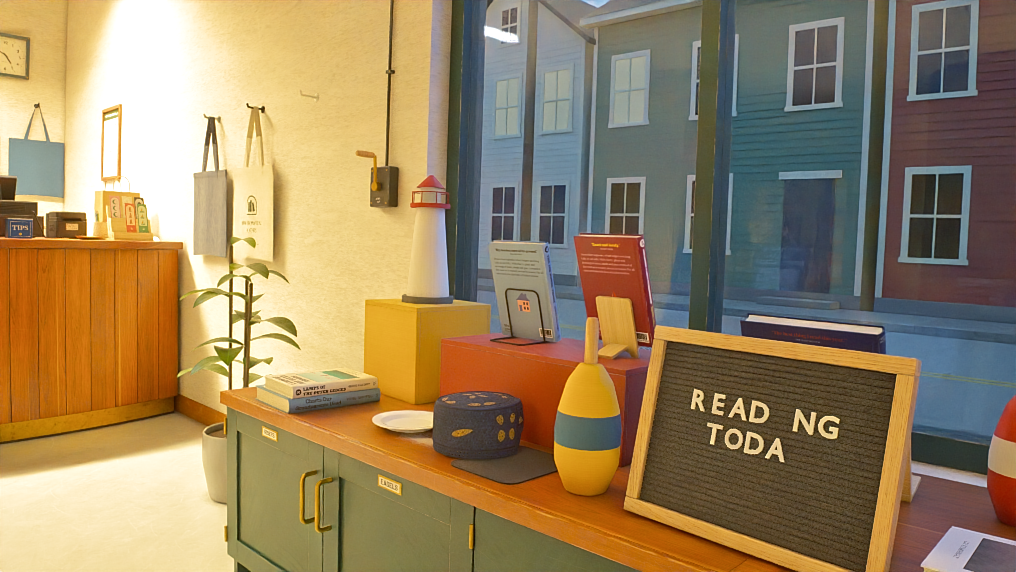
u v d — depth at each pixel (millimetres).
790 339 1263
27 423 3181
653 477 1128
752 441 1023
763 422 1017
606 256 1494
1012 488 1089
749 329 1311
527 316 1718
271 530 1789
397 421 1642
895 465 873
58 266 3201
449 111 2429
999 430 1124
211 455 2535
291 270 2992
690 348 1126
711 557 983
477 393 1488
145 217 3614
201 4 3569
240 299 3314
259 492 1826
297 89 2937
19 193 5039
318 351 2861
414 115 2423
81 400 3319
